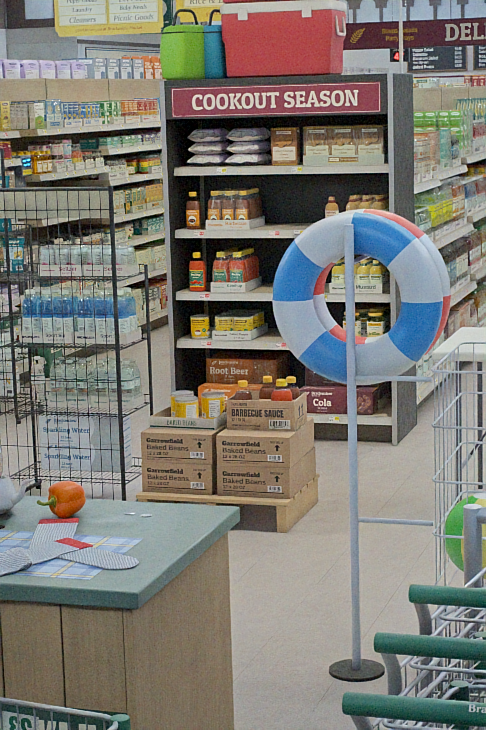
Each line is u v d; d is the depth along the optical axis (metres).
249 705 4.771
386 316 8.387
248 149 8.305
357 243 4.806
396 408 8.152
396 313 8.102
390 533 6.579
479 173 11.938
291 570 6.109
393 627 5.426
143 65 13.974
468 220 10.876
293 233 8.242
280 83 8.044
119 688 3.038
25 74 11.796
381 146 8.071
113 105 11.810
